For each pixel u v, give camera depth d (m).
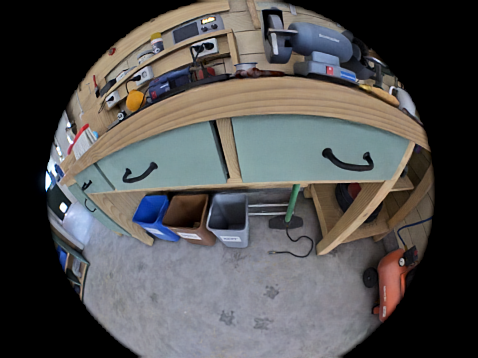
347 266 0.628
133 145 0.206
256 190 1.167
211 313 0.585
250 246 0.875
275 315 0.540
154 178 0.277
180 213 0.886
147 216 0.891
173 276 0.764
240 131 0.187
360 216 0.367
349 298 0.474
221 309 0.603
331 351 0.233
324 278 0.628
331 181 0.267
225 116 0.148
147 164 0.245
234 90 0.122
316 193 0.833
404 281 0.176
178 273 0.781
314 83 0.102
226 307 0.611
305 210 0.992
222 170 0.249
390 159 0.166
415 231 0.288
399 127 0.093
